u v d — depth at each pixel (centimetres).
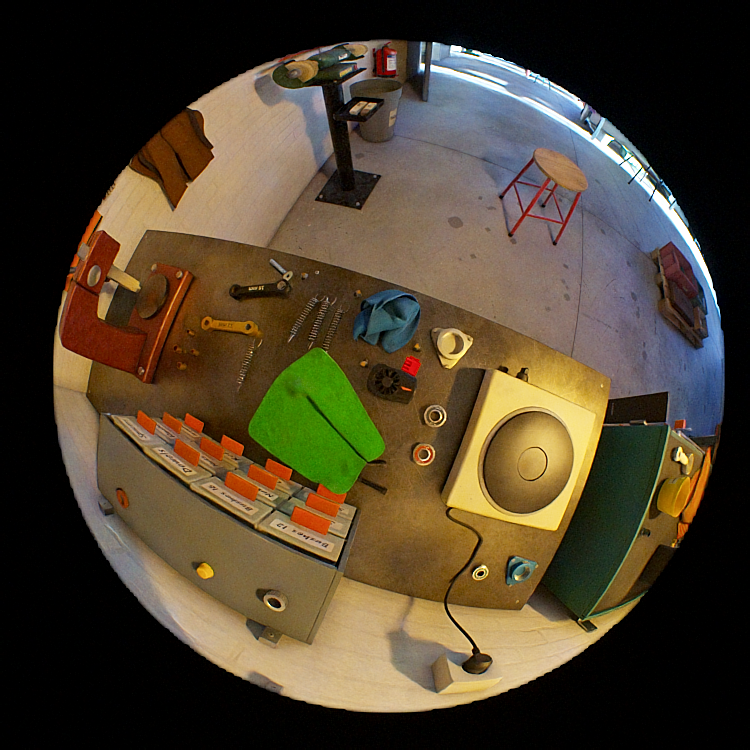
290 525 32.5
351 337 54.7
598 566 40.8
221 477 43.1
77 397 46.9
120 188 37.2
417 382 53.6
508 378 47.0
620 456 51.9
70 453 25.2
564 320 140.5
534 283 143.2
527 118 169.6
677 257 125.0
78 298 25.0
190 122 45.0
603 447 60.1
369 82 115.6
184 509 27.1
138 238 60.8
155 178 50.6
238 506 30.7
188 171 61.3
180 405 52.9
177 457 36.2
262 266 56.9
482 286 142.6
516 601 46.8
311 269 56.6
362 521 50.1
